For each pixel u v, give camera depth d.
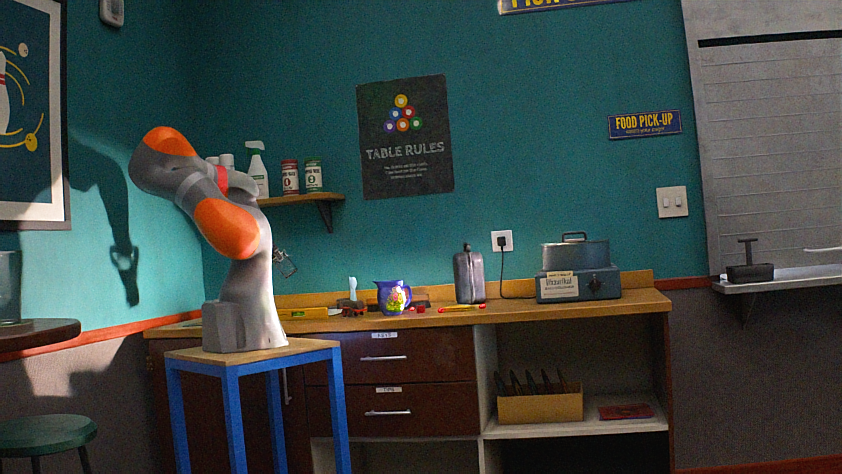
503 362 2.958
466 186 3.013
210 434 2.615
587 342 2.885
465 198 3.014
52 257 2.279
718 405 2.781
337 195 3.025
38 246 2.215
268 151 3.206
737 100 2.735
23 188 2.153
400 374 2.460
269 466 2.562
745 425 2.756
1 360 1.988
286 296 3.158
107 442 2.458
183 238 3.128
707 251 2.760
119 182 2.691
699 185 2.810
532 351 2.933
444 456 3.006
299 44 3.180
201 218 2.177
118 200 2.676
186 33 3.262
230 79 3.252
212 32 3.276
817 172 2.665
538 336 2.928
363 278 3.105
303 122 3.171
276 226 3.194
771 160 2.706
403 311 2.706
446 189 3.028
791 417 2.714
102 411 2.454
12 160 2.109
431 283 3.041
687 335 2.814
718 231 2.750
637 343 2.842
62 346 2.276
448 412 2.423
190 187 2.238
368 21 3.112
